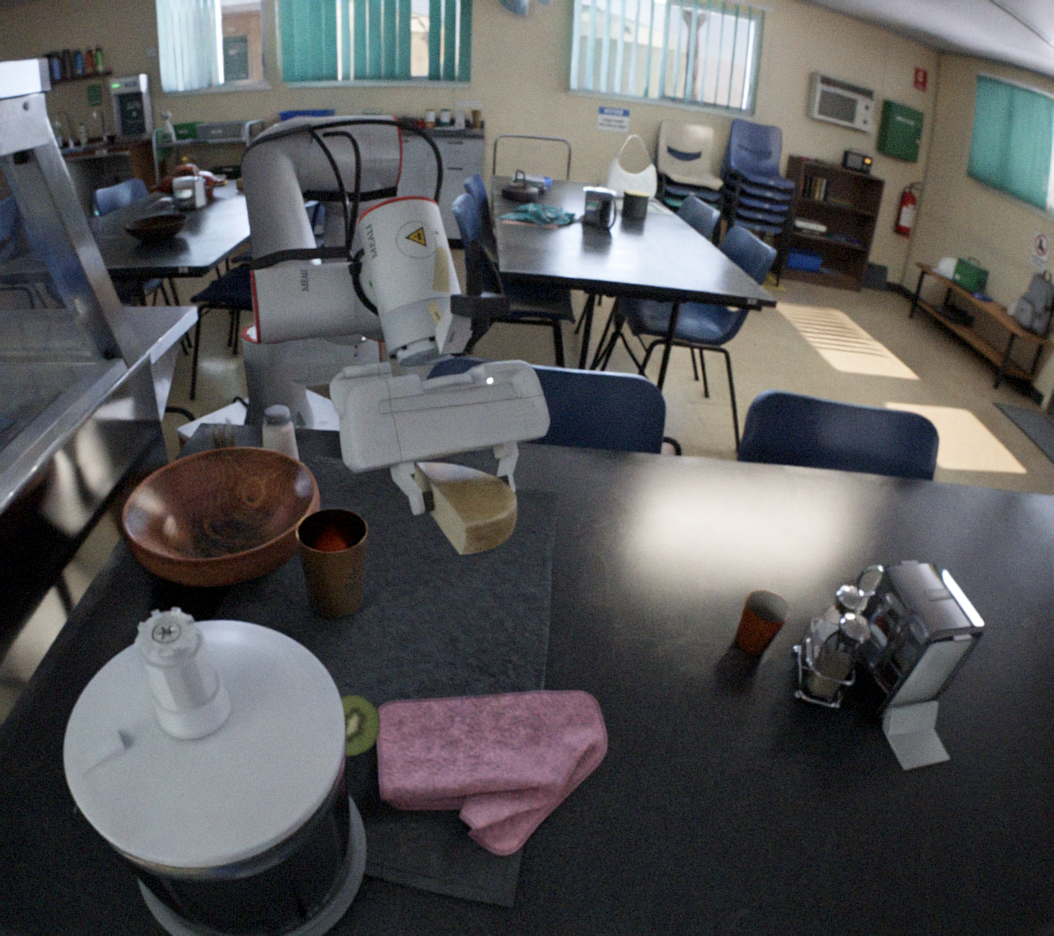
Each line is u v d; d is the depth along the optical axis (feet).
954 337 13.104
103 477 2.988
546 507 3.134
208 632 1.555
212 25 14.539
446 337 1.819
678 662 2.338
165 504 2.874
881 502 3.164
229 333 10.888
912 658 1.839
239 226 8.185
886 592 2.024
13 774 1.919
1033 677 2.035
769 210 14.719
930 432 3.437
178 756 1.240
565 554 2.869
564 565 2.809
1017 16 5.068
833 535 2.937
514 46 14.379
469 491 1.877
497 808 1.815
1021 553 2.735
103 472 2.985
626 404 3.775
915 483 3.321
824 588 2.628
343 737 1.348
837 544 2.878
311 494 2.736
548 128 15.451
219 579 2.436
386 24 14.191
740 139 14.157
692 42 13.297
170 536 2.802
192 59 15.160
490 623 2.520
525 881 1.683
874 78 12.755
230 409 4.694
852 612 2.006
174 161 17.124
